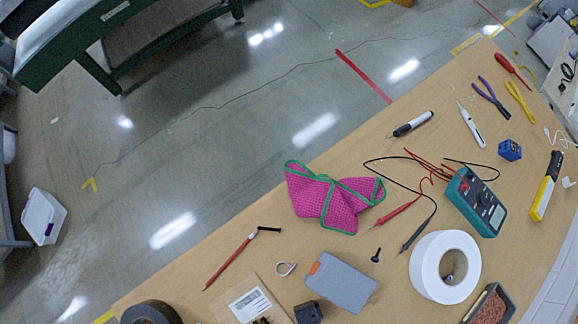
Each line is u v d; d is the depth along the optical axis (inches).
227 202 54.17
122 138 59.07
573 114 22.23
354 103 61.12
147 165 56.76
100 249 50.58
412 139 20.04
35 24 27.49
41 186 55.23
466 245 15.39
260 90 62.30
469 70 22.62
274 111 60.46
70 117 61.88
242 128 59.21
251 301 16.40
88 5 26.82
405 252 17.40
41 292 45.96
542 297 14.61
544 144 20.11
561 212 17.75
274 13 71.44
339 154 19.65
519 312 15.19
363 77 63.53
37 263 48.40
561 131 20.55
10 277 46.20
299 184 18.21
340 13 71.57
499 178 18.98
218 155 57.30
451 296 14.34
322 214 17.12
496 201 16.58
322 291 14.81
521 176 19.01
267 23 69.93
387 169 19.28
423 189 18.78
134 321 14.25
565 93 24.68
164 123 60.01
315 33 68.44
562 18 49.02
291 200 18.64
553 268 15.88
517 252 16.90
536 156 19.66
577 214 17.25
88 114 61.83
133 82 64.47
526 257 16.69
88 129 60.28
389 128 20.32
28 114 63.55
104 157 57.57
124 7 31.09
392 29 69.82
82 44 30.67
